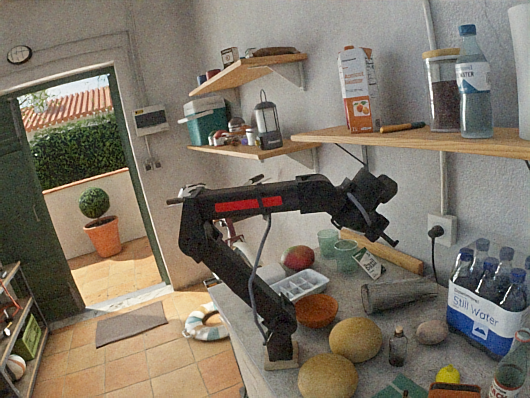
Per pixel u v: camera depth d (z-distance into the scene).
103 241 3.914
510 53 0.515
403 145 0.625
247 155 1.274
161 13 2.333
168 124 2.499
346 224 0.582
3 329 1.685
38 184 2.381
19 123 2.215
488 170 0.658
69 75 2.274
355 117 0.799
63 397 1.671
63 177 4.698
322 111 1.224
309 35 1.137
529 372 0.470
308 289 0.973
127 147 2.627
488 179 0.664
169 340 2.190
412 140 0.599
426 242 0.910
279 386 0.627
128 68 2.337
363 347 0.628
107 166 4.986
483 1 0.520
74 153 4.634
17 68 1.961
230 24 1.772
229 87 1.865
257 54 1.168
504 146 0.420
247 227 2.599
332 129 1.027
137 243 4.360
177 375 1.831
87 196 3.751
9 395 1.550
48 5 1.939
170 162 2.645
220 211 0.579
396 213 1.007
